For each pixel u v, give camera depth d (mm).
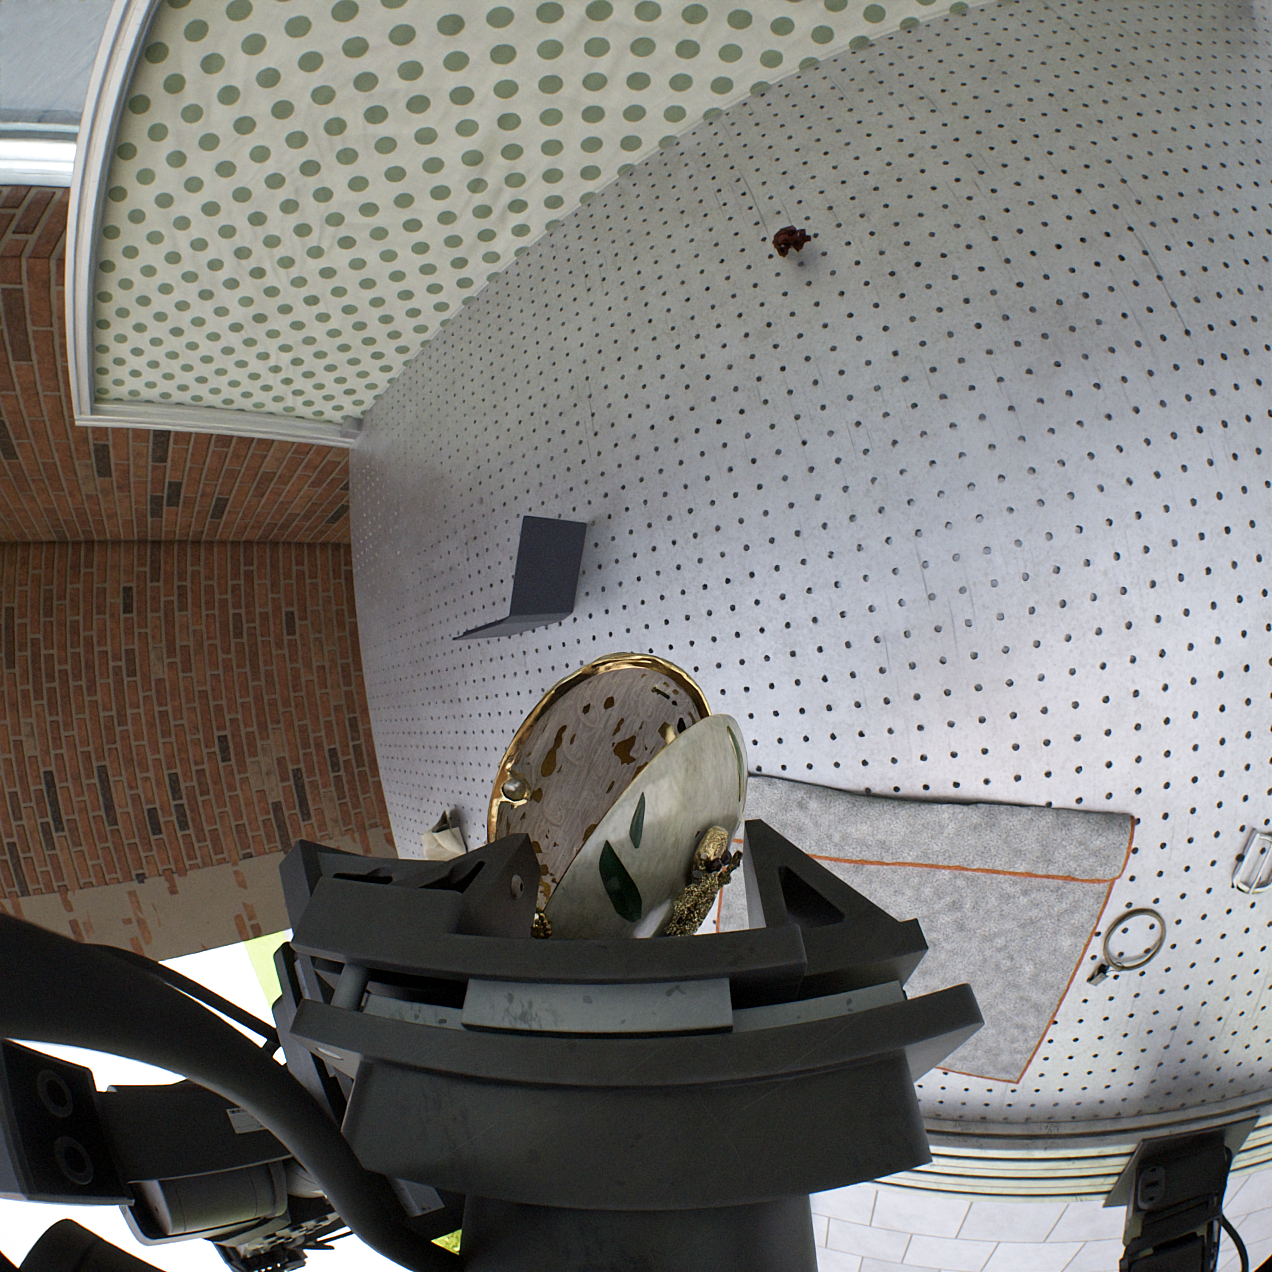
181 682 1574
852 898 96
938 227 322
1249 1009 135
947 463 350
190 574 1660
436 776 839
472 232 593
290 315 636
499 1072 51
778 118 395
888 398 375
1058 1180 183
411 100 349
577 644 604
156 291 448
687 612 509
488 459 708
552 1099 50
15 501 822
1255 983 140
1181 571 236
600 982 66
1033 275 280
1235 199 129
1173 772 237
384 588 936
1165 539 243
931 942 351
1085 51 163
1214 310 182
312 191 426
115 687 1339
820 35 310
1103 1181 148
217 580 1753
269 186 388
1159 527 246
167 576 1575
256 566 1905
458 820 805
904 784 379
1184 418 221
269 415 882
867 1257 969
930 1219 869
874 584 394
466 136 424
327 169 402
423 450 829
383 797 2191
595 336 573
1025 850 305
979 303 315
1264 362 160
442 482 787
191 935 1329
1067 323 271
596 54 340
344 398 926
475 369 729
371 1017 57
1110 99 174
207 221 389
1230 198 133
